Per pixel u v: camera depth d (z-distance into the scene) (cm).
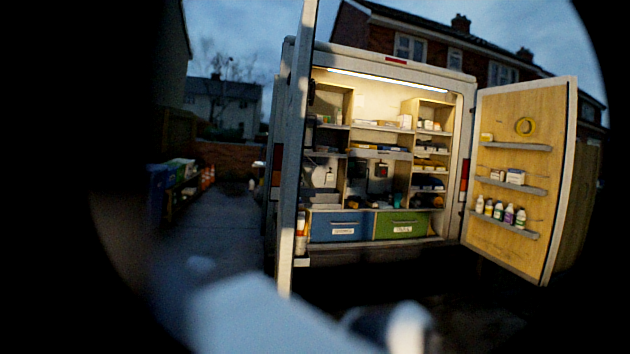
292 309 17.0
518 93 176.7
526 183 164.2
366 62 198.6
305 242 104.9
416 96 262.0
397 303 203.2
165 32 5.4
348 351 13.4
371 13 658.5
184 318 5.9
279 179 179.7
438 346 20.4
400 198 226.5
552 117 149.2
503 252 174.1
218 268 226.1
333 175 222.4
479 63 821.2
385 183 254.9
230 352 11.9
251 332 13.9
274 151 178.5
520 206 166.4
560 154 141.8
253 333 13.9
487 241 190.4
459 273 260.8
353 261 194.1
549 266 140.5
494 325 170.0
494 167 193.6
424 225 232.9
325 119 205.0
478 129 215.2
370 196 250.3
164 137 433.1
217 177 636.4
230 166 651.0
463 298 212.9
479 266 235.7
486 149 203.5
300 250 103.3
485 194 199.4
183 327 5.5
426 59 753.4
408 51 732.6
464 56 799.5
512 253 166.4
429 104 248.6
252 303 16.9
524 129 169.9
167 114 433.2
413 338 19.2
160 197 290.8
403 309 22.0
